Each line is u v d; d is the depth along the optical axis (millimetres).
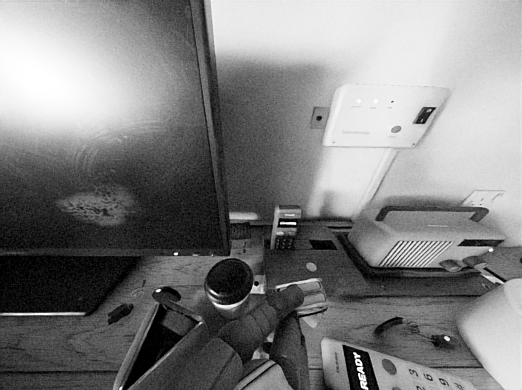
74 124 155
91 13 113
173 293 229
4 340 205
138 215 222
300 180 398
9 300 238
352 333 220
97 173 185
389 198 432
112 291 265
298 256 306
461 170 386
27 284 262
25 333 212
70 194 201
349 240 365
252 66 270
